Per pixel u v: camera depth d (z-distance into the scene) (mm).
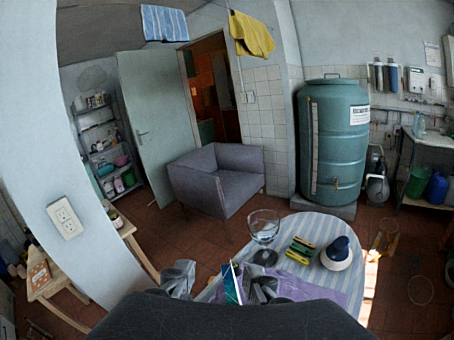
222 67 4119
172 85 2185
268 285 81
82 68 2020
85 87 2153
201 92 4362
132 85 1738
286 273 384
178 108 2329
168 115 2216
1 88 169
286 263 414
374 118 1555
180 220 2037
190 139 2581
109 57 2336
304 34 1617
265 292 74
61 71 1748
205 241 1674
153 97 1992
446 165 1044
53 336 519
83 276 397
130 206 2475
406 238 1029
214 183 1339
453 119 820
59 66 1682
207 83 4137
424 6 507
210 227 1857
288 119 1672
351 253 350
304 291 325
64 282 544
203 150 1992
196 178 1460
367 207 1579
